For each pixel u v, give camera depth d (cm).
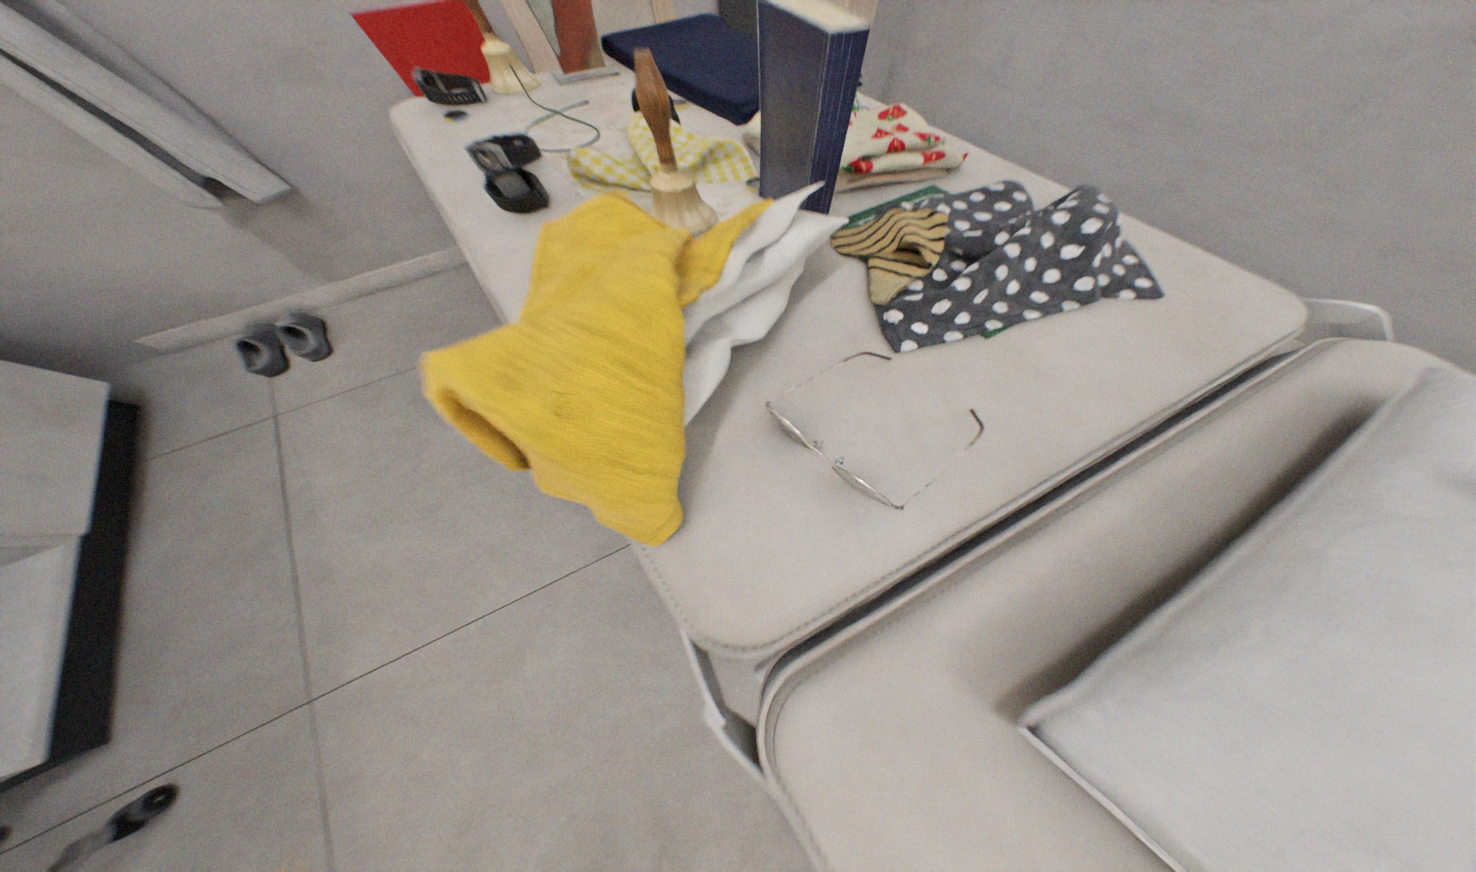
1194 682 15.8
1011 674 20.6
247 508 86.4
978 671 20.8
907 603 24.2
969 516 25.7
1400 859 12.1
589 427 18.8
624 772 62.2
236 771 63.3
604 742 64.2
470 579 77.8
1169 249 37.8
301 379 104.9
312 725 66.2
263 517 85.3
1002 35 105.4
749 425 28.2
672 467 21.6
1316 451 26.7
